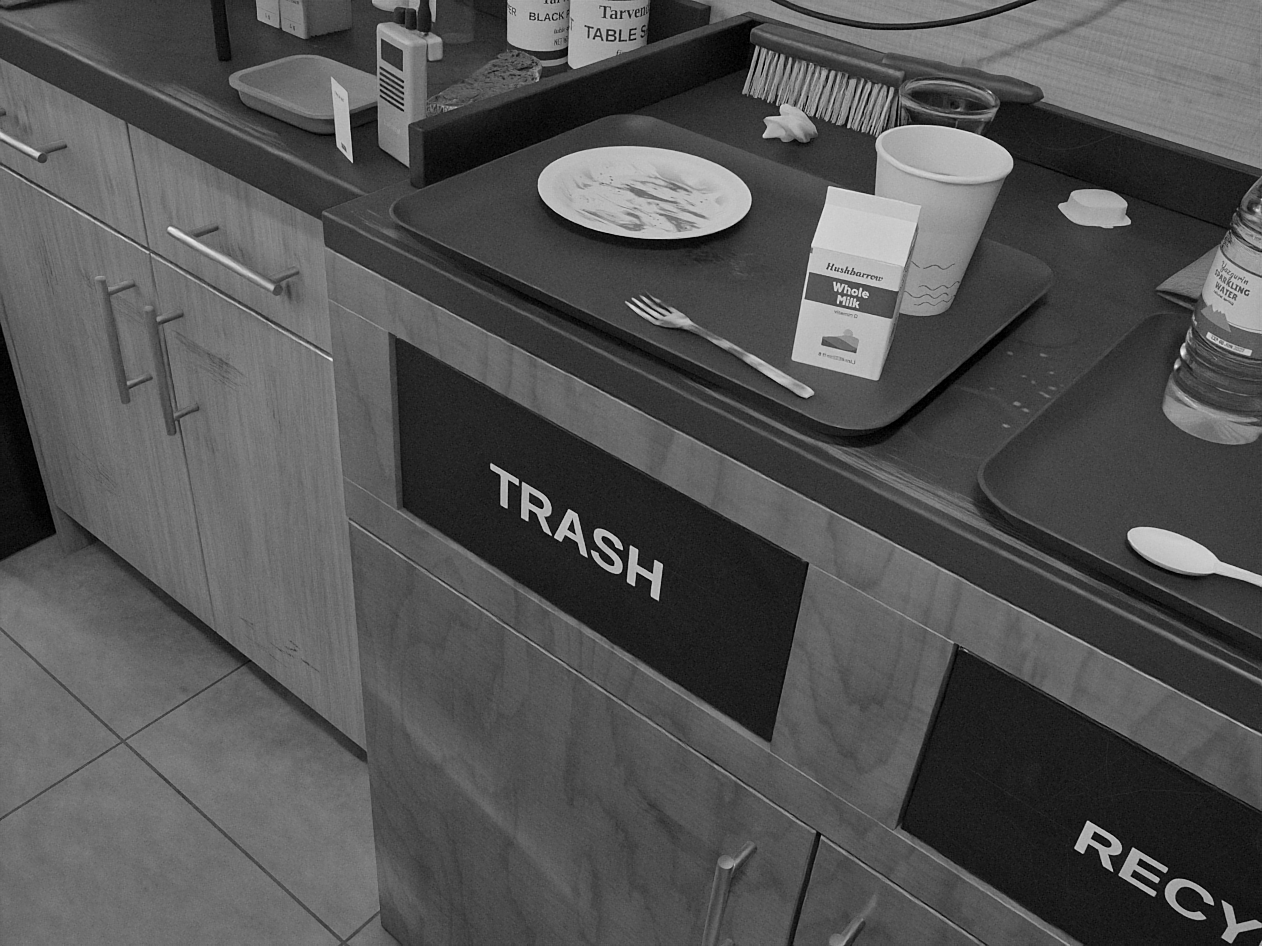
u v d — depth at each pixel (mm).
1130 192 1059
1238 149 1018
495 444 921
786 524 758
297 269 1201
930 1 1130
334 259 943
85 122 1346
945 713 747
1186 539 665
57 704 1744
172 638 1861
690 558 835
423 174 958
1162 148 1026
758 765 879
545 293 809
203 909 1508
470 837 1224
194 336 1398
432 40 1037
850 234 750
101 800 1622
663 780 964
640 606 893
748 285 874
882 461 722
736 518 784
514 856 1181
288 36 1344
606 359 797
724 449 764
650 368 785
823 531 741
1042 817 733
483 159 1002
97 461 1741
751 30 1169
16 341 1740
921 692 747
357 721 1565
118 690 1773
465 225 916
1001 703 715
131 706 1751
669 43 1140
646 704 934
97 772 1657
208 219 1270
